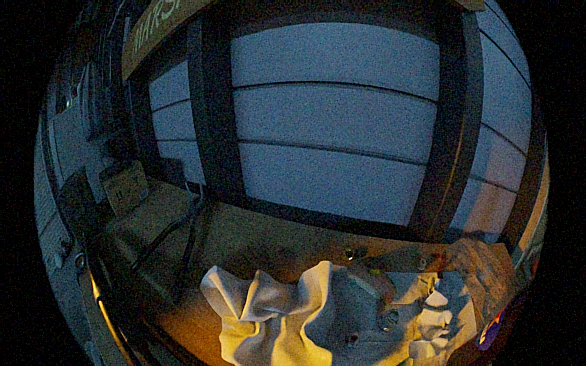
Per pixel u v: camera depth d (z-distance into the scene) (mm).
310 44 261
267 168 415
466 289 122
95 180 465
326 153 347
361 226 391
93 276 76
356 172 340
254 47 294
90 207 196
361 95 273
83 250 117
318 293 175
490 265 118
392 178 314
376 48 223
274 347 125
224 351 111
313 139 344
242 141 420
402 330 125
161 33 214
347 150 341
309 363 105
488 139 167
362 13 199
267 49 289
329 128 322
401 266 209
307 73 289
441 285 154
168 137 520
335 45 247
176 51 350
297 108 327
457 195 180
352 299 182
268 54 294
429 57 183
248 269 230
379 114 274
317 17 231
